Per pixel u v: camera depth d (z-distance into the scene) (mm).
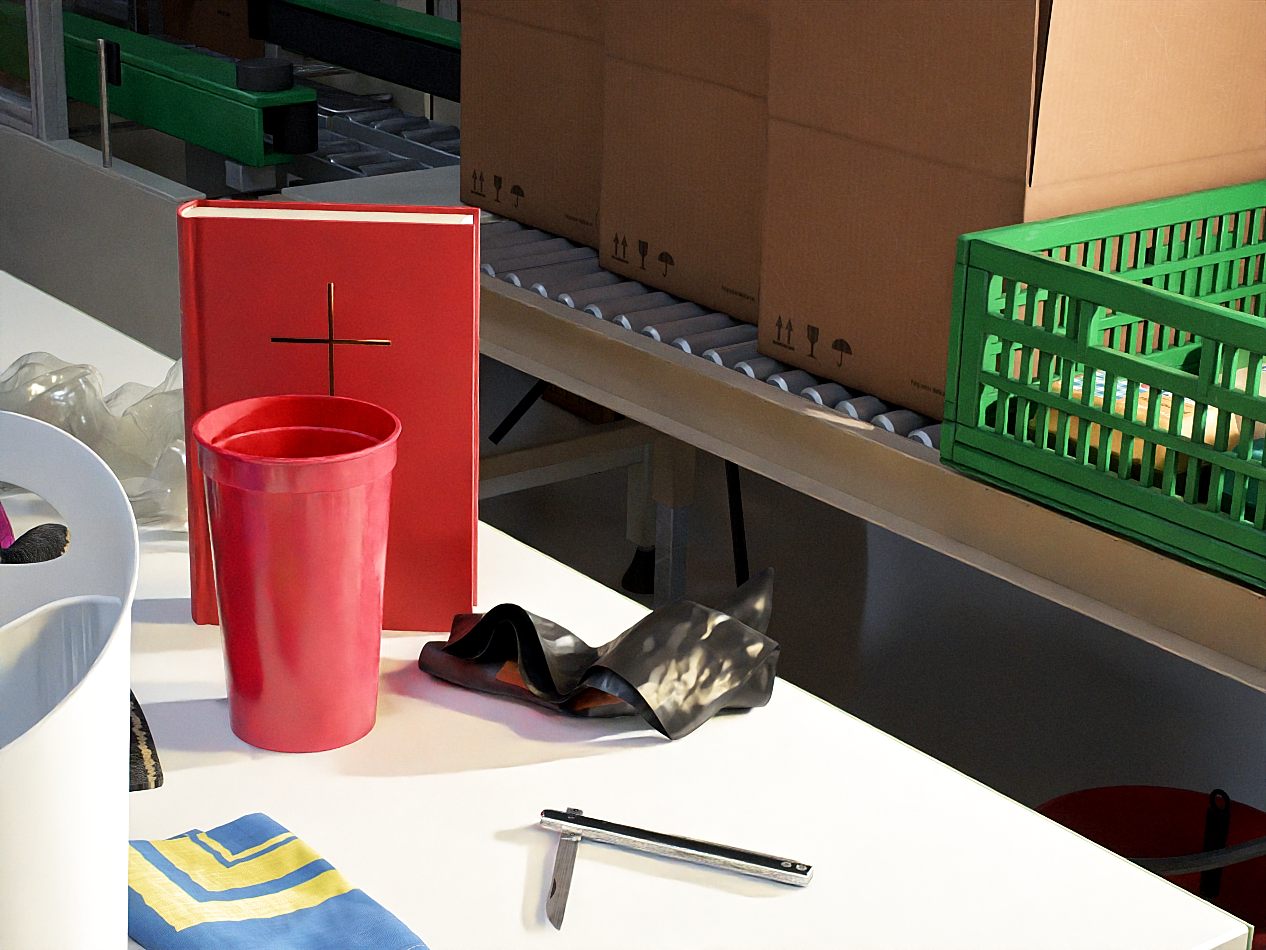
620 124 2508
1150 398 1817
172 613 1247
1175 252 2104
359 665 1098
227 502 1060
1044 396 1898
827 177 2177
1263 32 2119
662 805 1062
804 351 2247
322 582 1068
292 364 1187
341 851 1015
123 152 3835
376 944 928
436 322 1179
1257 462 1753
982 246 1917
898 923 972
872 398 2185
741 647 1134
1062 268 1855
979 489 2041
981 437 1958
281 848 996
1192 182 2123
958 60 2020
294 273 1171
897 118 2092
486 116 2778
